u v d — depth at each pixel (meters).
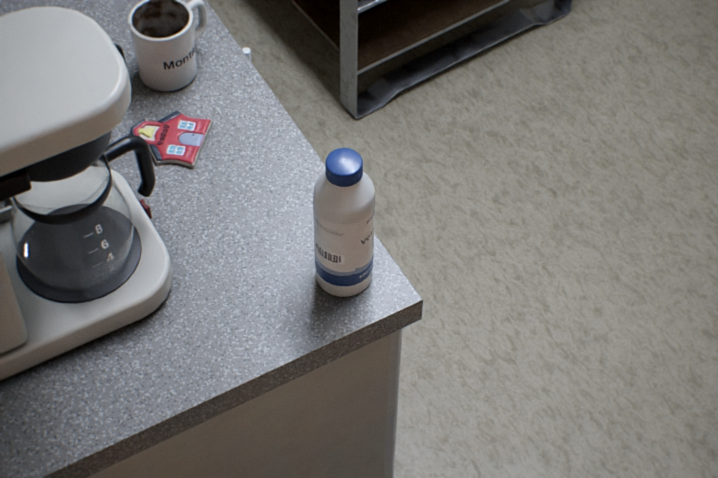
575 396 2.531
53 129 1.250
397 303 1.555
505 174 2.856
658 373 2.564
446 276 2.694
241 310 1.546
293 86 3.001
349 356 1.566
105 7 1.843
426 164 2.870
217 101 1.741
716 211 2.804
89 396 1.475
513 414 2.506
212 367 1.499
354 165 1.415
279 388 1.536
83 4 1.846
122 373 1.493
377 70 3.035
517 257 2.725
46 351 1.478
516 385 2.544
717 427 2.496
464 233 2.760
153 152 1.676
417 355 2.581
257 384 1.505
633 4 3.177
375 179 2.843
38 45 1.311
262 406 1.546
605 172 2.864
